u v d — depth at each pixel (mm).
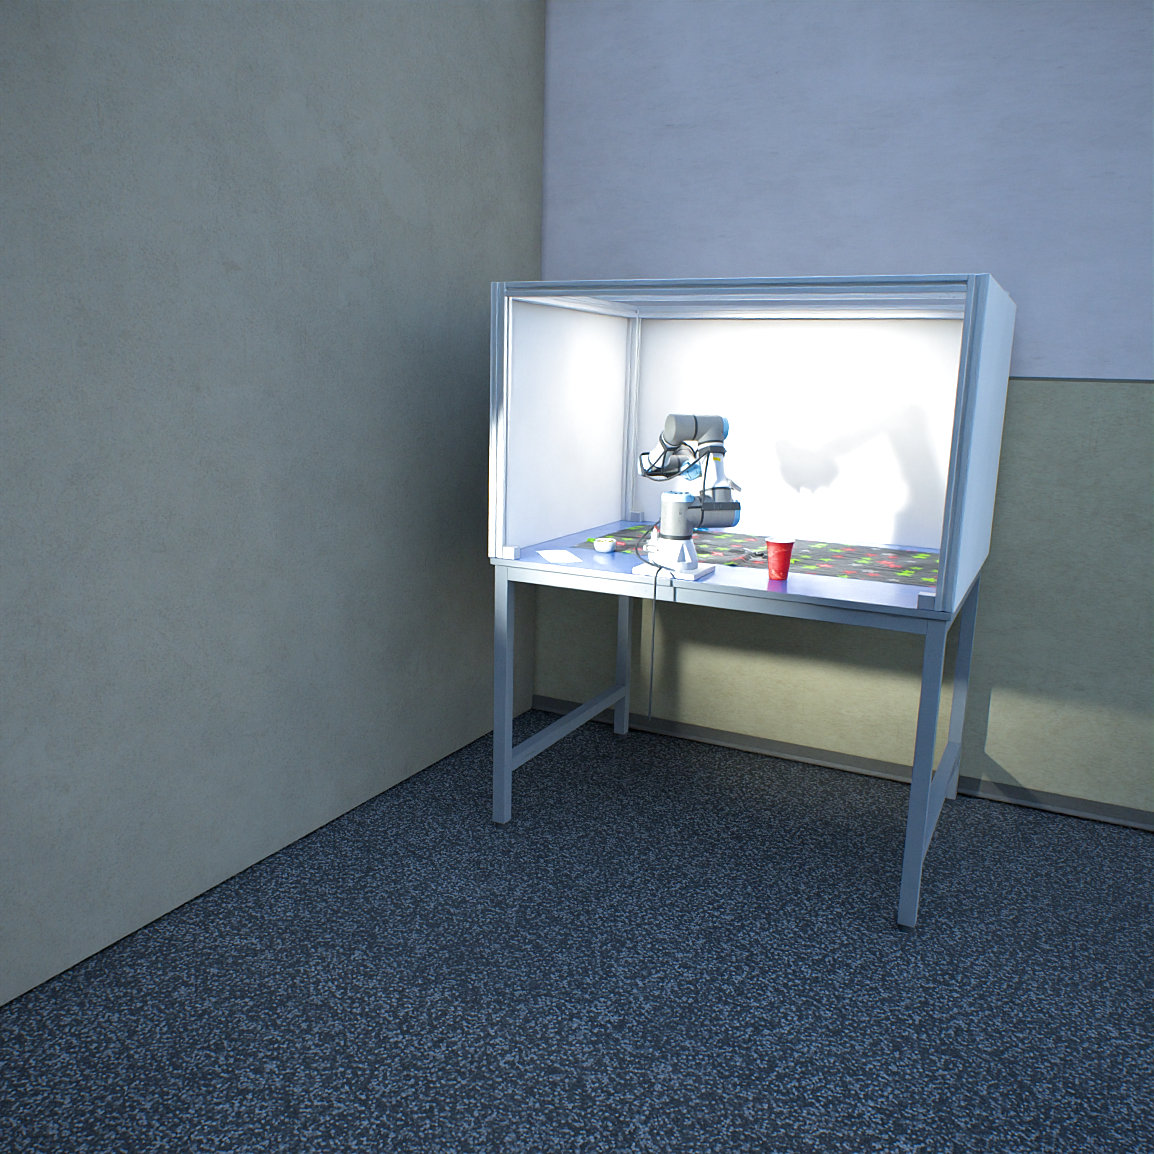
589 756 3733
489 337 3594
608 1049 2114
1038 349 3126
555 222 3796
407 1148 1830
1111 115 2936
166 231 2327
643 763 3680
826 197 3336
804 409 3438
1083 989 2371
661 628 3883
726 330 3511
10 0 1947
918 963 2458
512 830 3112
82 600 2243
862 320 3303
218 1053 2068
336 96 2768
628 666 3874
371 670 3208
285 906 2638
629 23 3538
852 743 3614
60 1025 2142
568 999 2279
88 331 2178
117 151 2190
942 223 3190
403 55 2998
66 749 2251
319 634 2965
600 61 3610
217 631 2609
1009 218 3101
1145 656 3136
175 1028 2142
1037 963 2473
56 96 2052
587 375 3387
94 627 2278
